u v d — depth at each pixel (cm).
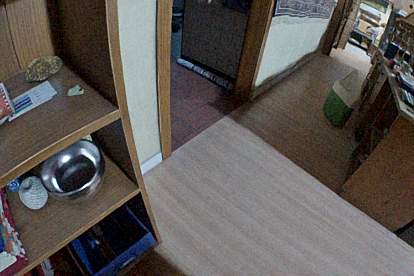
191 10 209.0
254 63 176.3
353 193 120.4
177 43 320.7
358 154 140.2
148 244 81.4
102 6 21.7
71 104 32.3
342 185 126.1
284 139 171.1
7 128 25.0
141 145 114.0
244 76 190.7
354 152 149.2
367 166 105.7
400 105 80.5
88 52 32.6
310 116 204.9
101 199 45.5
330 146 172.0
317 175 144.0
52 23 41.4
